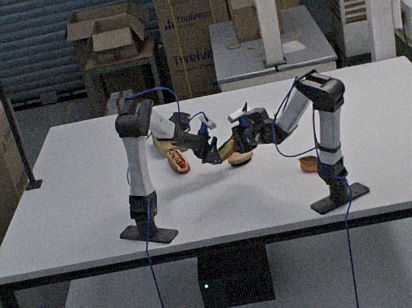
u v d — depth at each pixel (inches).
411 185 91.69
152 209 91.62
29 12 235.20
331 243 123.05
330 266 117.34
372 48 135.51
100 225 99.23
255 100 127.94
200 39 190.46
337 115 86.11
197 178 105.74
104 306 120.46
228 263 113.42
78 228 99.77
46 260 93.91
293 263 120.19
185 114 100.83
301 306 109.89
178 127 97.96
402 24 145.97
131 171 90.82
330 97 83.45
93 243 95.29
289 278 116.76
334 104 84.42
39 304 141.31
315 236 125.94
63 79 244.93
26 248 97.81
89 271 93.29
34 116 239.78
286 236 91.09
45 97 246.30
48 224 102.63
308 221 89.66
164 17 187.64
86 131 131.55
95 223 100.03
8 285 94.04
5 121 154.51
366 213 89.30
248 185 100.62
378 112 112.97
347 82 126.52
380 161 98.90
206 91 196.99
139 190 91.08
